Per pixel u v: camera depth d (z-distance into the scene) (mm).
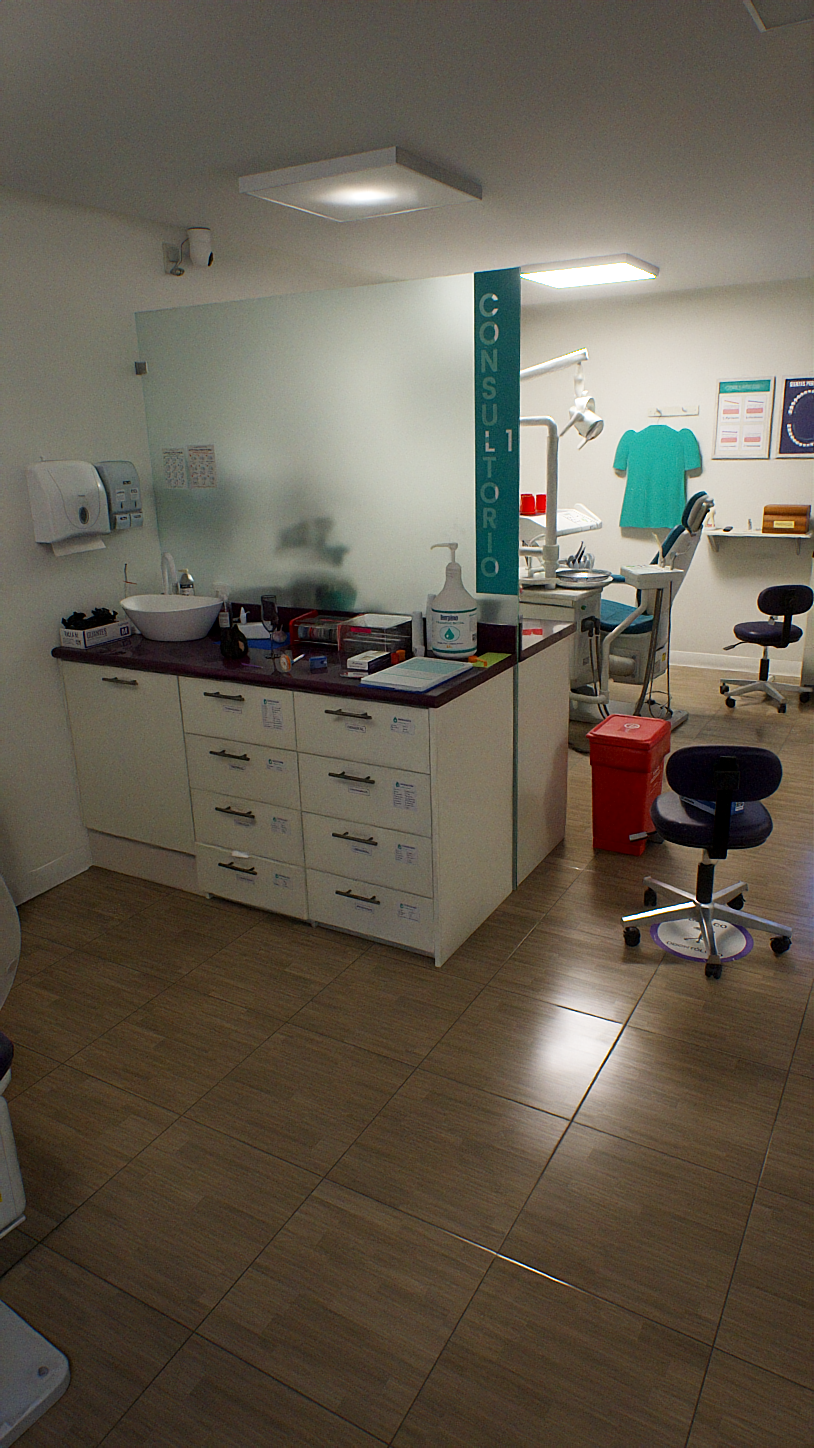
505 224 3901
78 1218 2115
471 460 3146
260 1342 1813
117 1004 2909
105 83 2216
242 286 4210
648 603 5163
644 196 3490
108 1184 2209
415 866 2988
